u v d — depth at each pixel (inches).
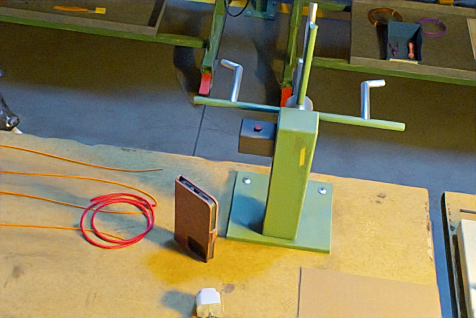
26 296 44.88
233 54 119.22
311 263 48.08
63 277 46.02
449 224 51.33
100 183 51.79
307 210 50.70
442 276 90.36
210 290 44.25
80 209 49.99
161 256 47.65
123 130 104.78
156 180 52.35
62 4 114.30
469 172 103.58
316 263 48.11
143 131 104.92
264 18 126.73
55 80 111.49
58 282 45.73
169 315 44.58
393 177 101.84
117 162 53.35
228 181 52.77
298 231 49.31
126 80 112.68
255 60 118.50
